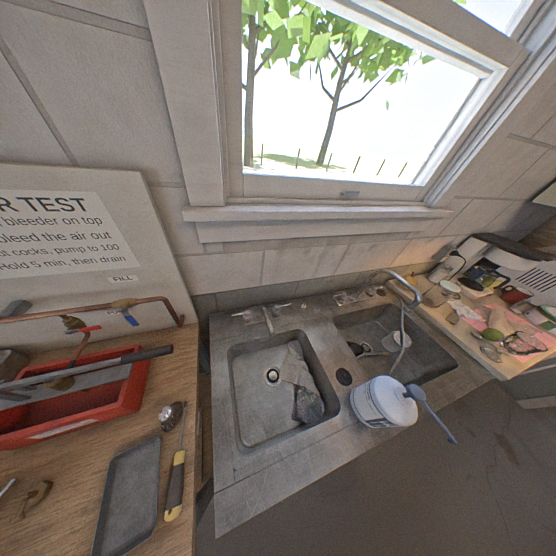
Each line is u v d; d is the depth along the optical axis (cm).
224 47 27.5
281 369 67.5
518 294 94.0
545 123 54.7
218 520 34.0
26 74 22.4
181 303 59.3
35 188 28.3
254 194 45.9
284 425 54.9
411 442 110.0
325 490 90.7
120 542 32.0
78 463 38.8
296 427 54.6
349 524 83.3
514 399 137.9
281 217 44.5
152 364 56.3
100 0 20.5
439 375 63.6
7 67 21.7
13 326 45.7
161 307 57.7
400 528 84.0
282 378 65.4
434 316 83.0
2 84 22.4
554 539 86.5
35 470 37.4
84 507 34.5
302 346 73.5
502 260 84.3
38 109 24.6
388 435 47.2
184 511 35.4
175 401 49.4
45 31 20.8
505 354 70.0
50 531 32.2
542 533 87.6
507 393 141.1
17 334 47.9
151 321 61.3
